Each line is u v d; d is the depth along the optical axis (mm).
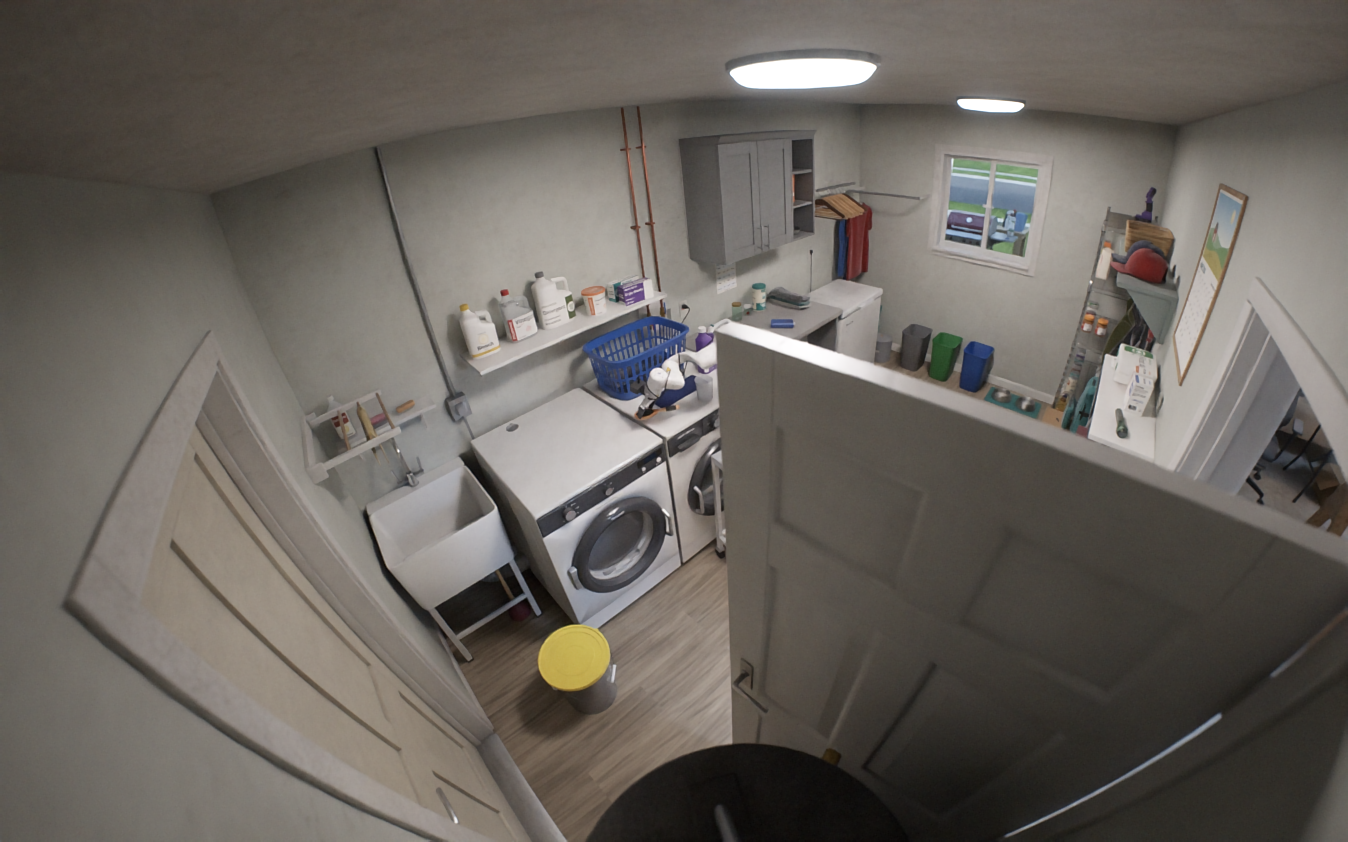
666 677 2089
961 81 1371
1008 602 486
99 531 268
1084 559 389
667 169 2661
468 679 2110
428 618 2283
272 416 1183
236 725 321
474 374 2298
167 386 547
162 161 528
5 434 195
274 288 1531
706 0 474
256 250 1437
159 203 719
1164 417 1081
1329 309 333
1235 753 241
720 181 2538
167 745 229
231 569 713
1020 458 413
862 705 814
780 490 741
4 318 219
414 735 1154
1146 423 1172
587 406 2457
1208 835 209
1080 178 2690
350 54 409
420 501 2182
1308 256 403
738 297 3494
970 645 551
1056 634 444
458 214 1967
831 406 579
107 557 263
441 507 2271
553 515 1852
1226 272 801
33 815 94
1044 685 475
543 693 2044
